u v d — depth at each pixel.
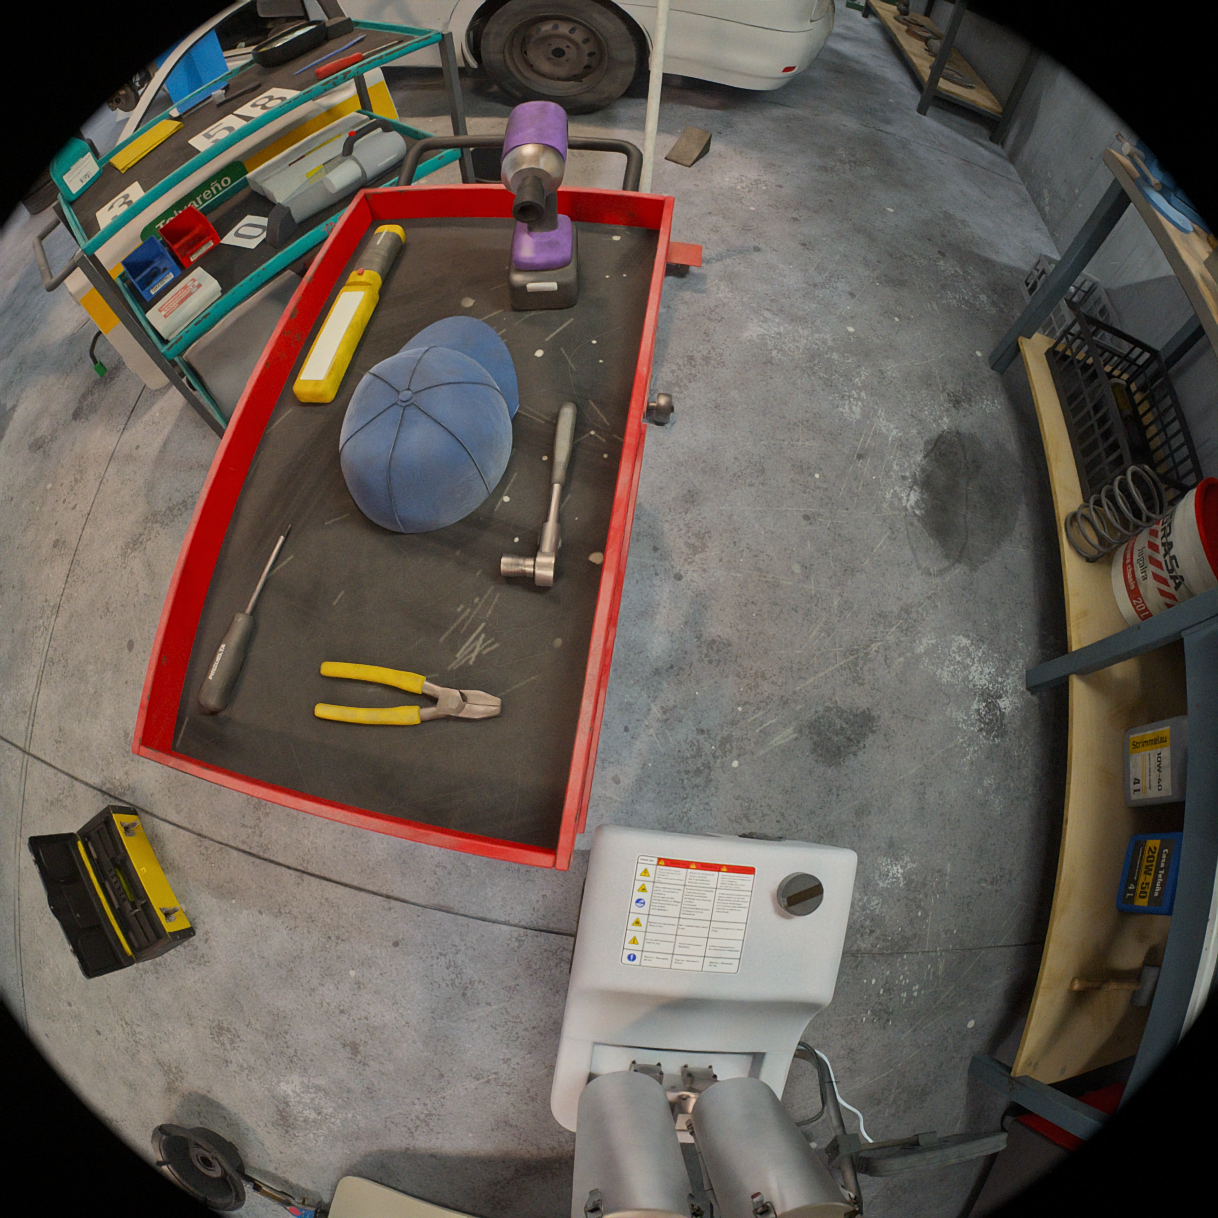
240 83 0.836
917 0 2.587
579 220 0.746
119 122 2.397
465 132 1.110
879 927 1.184
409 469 0.544
